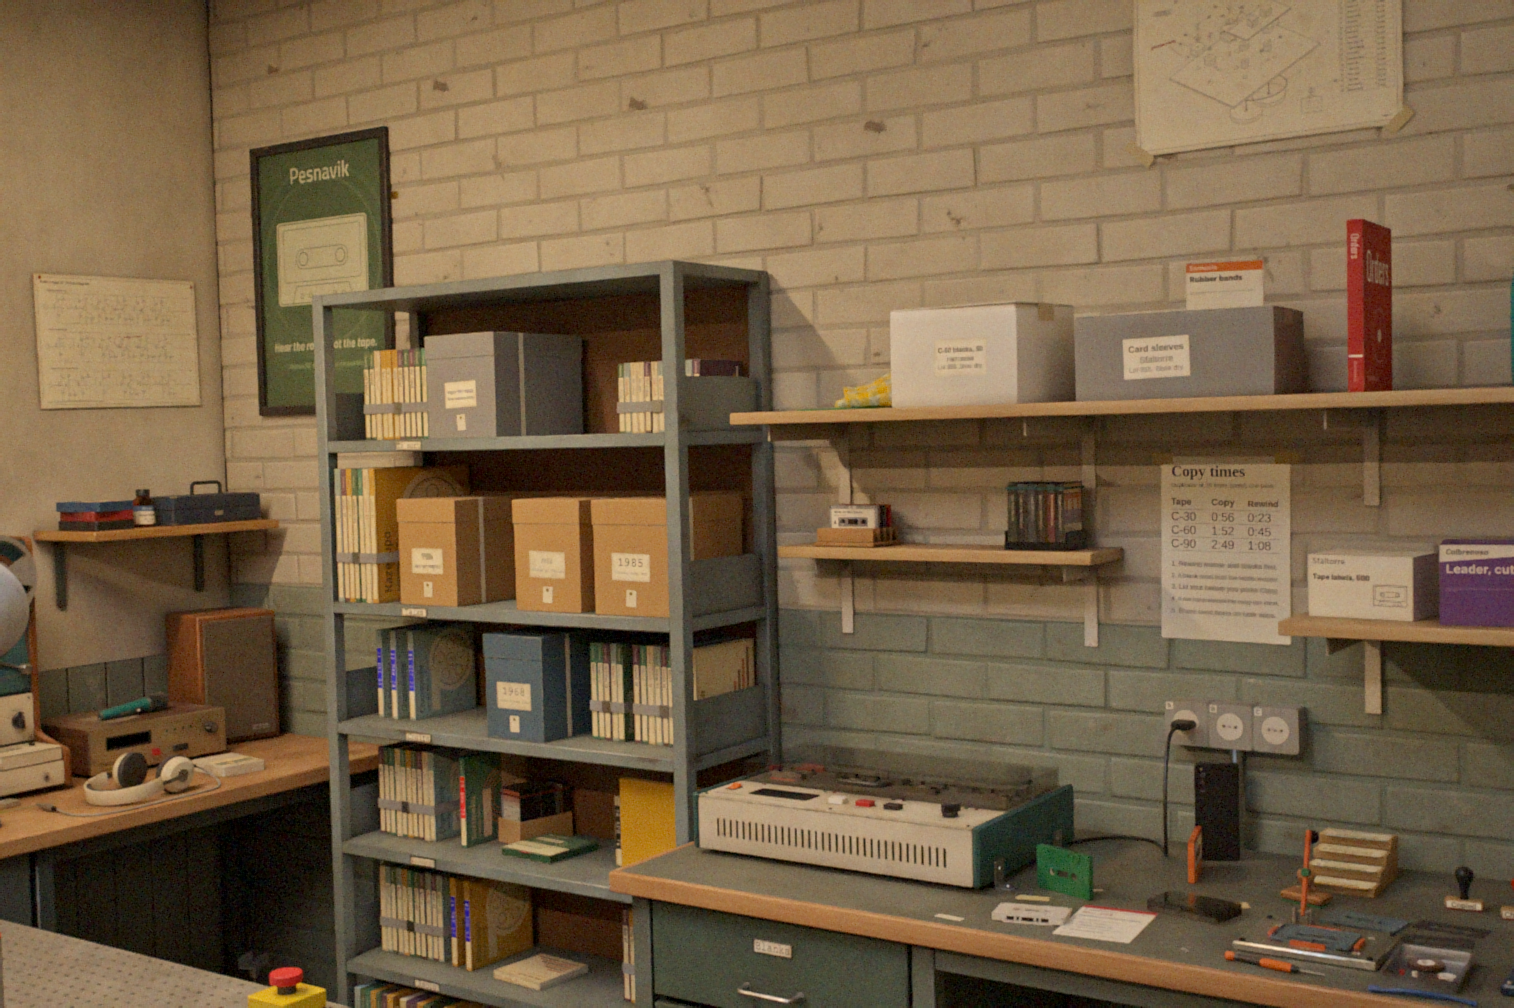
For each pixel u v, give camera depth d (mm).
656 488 3325
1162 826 2779
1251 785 2690
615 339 3365
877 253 3028
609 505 3042
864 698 3093
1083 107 2791
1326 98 2564
